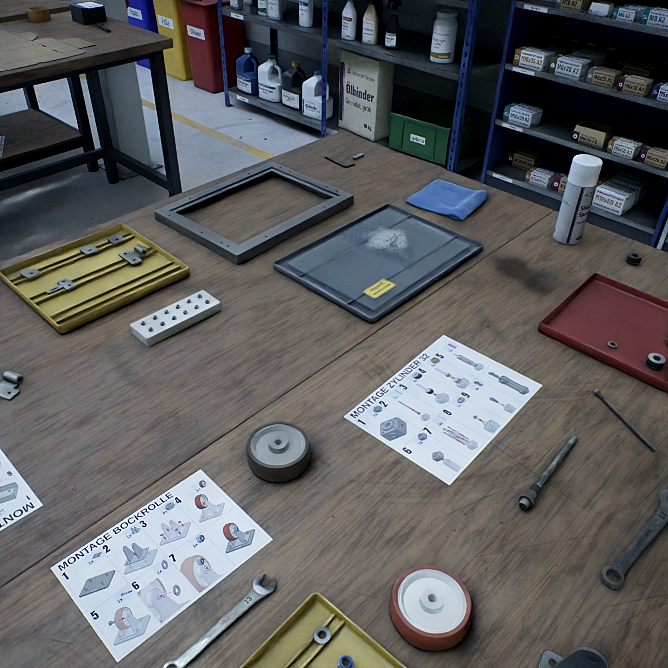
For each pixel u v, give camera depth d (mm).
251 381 1151
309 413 1092
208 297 1314
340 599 834
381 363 1195
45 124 3839
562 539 910
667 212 3080
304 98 4251
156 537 900
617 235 1580
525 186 3531
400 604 793
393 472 997
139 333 1222
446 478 989
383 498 959
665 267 1470
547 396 1135
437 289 1387
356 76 3878
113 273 1405
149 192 3675
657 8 2801
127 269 1418
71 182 3756
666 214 3083
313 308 1325
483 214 1652
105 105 3611
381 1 4046
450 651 785
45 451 1018
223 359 1196
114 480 976
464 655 781
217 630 794
